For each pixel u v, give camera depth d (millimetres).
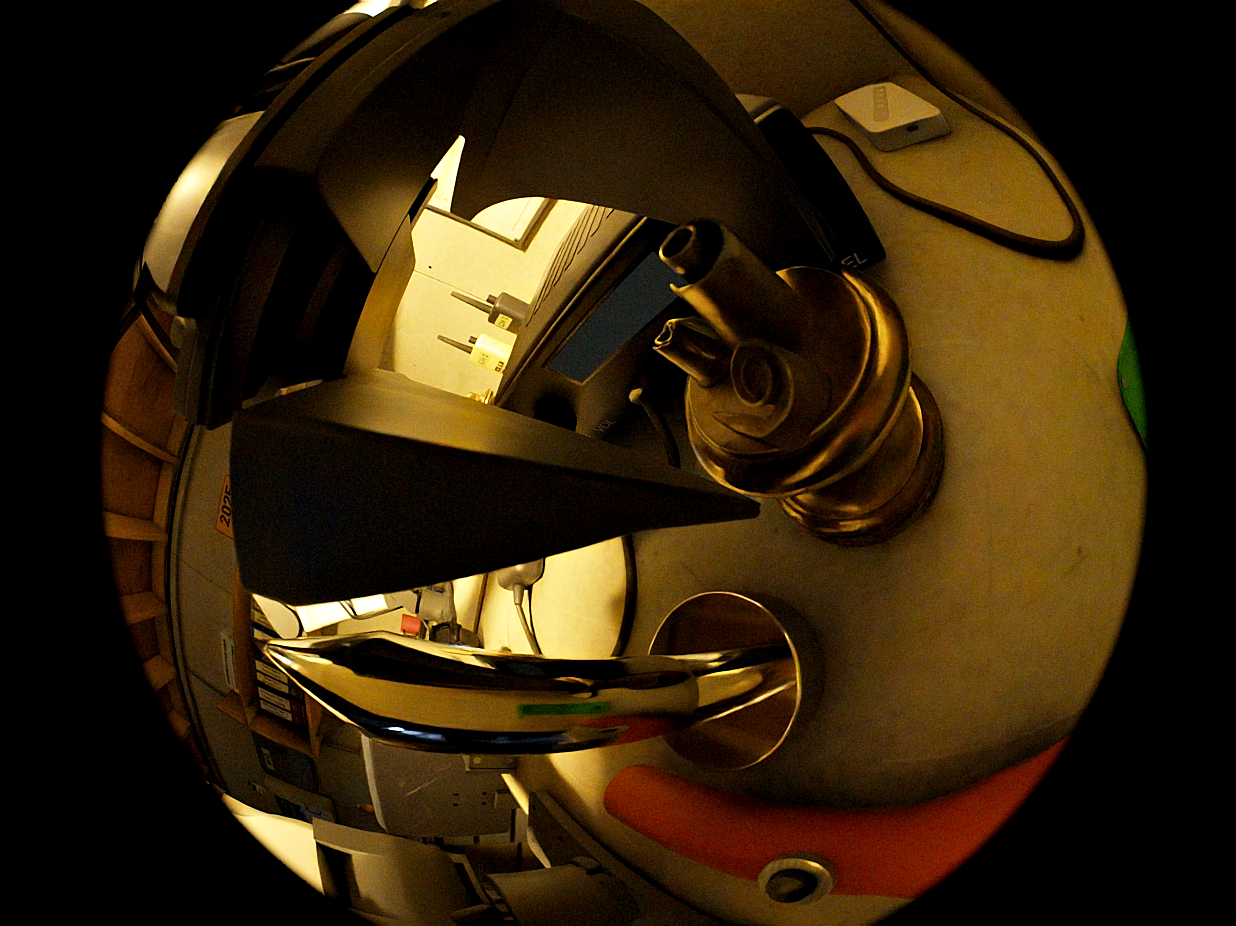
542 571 265
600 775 128
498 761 190
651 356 153
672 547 154
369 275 51
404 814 289
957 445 63
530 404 195
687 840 51
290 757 460
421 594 525
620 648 152
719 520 52
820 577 92
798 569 100
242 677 433
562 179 59
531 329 184
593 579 199
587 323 136
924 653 53
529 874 61
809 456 50
